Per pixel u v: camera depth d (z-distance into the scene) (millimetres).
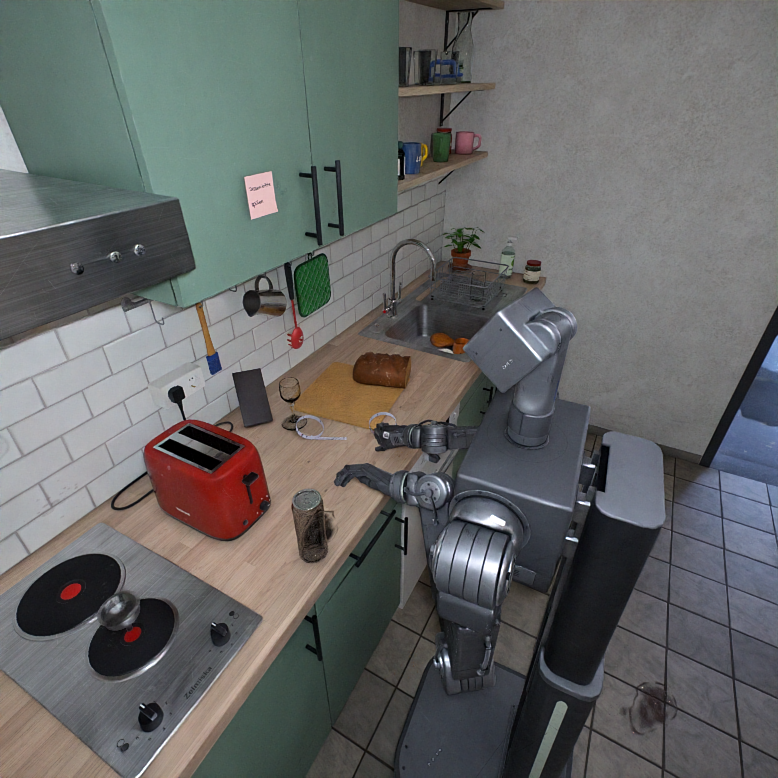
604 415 2761
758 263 2078
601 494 677
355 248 1914
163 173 760
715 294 2206
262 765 1082
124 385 1159
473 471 691
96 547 1080
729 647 1806
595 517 673
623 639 1824
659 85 1953
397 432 1247
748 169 1947
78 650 891
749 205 1999
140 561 1047
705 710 1631
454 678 782
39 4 678
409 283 2470
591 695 851
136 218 625
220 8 777
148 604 954
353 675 1500
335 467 1301
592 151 2166
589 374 2683
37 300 549
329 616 1199
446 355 1819
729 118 1902
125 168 755
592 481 742
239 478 1041
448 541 624
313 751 1355
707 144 1969
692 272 2207
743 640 1828
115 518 1157
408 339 2212
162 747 765
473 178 2471
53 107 767
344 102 1110
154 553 1064
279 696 1065
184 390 1263
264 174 919
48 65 727
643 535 642
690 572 2069
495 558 598
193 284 864
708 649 1798
